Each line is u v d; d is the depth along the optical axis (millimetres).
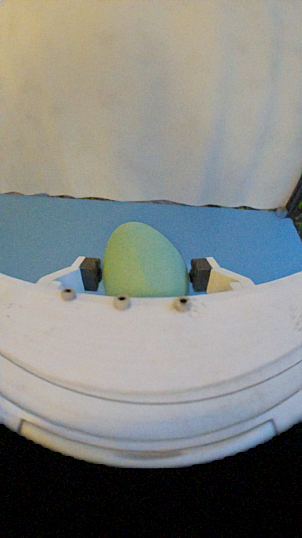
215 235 389
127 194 476
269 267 305
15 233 398
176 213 450
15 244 368
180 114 318
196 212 450
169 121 336
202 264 95
